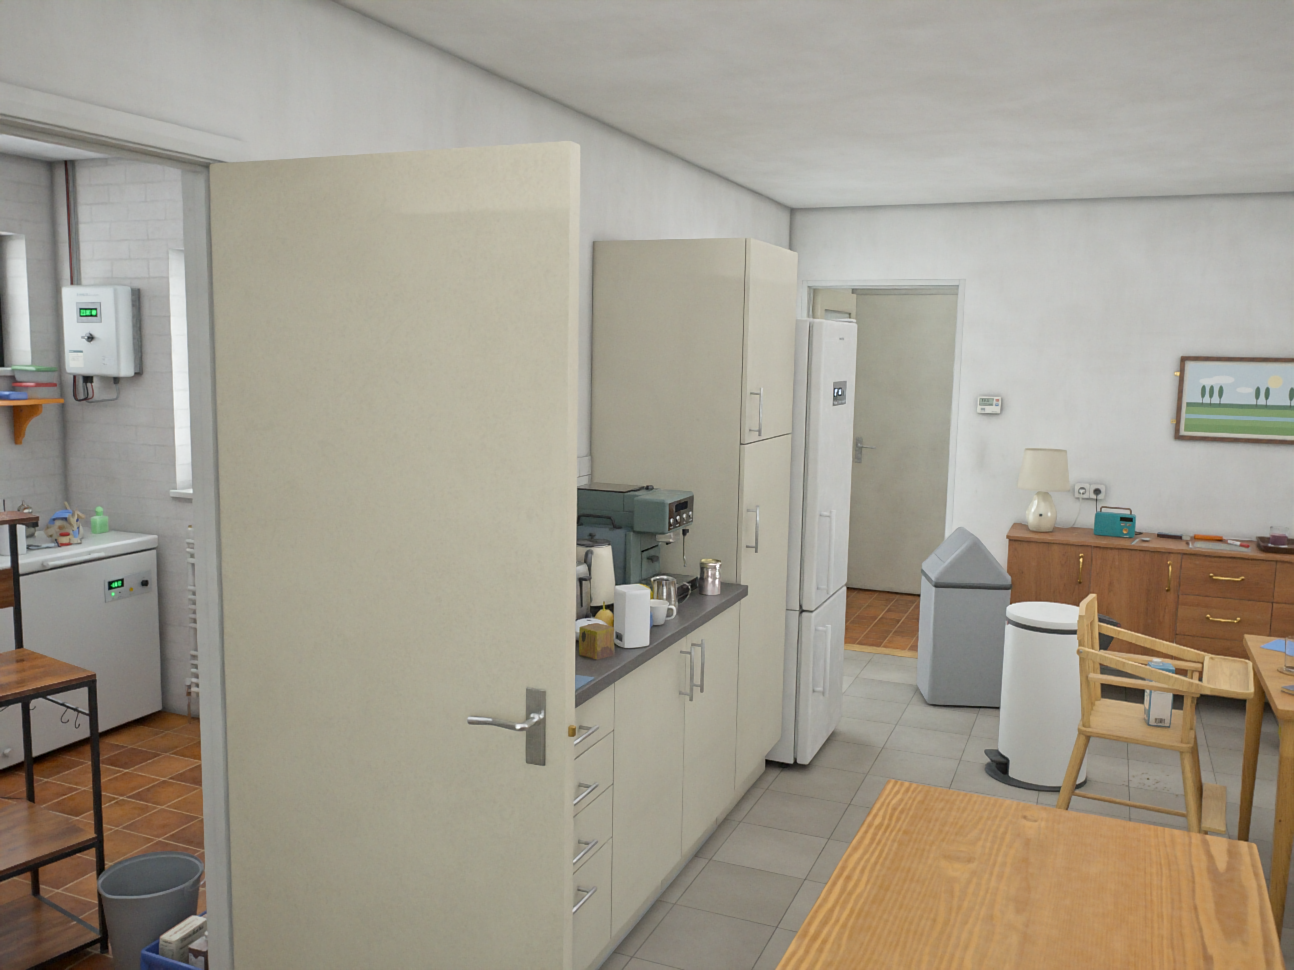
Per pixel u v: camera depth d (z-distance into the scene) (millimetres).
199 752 4610
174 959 2802
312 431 2224
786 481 4295
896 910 1630
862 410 7817
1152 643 3659
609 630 2900
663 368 3862
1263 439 5394
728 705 3794
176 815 3997
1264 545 5141
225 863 2496
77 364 4902
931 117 3729
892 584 7868
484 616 2109
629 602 2969
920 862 1784
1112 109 3559
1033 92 3346
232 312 2272
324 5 2546
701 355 3801
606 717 2841
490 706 2126
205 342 2352
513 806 2130
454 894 2210
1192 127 3817
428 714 2187
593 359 3966
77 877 3526
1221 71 3061
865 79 3223
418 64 2895
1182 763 3327
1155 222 5498
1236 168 4629
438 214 2053
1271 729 5131
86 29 1974
